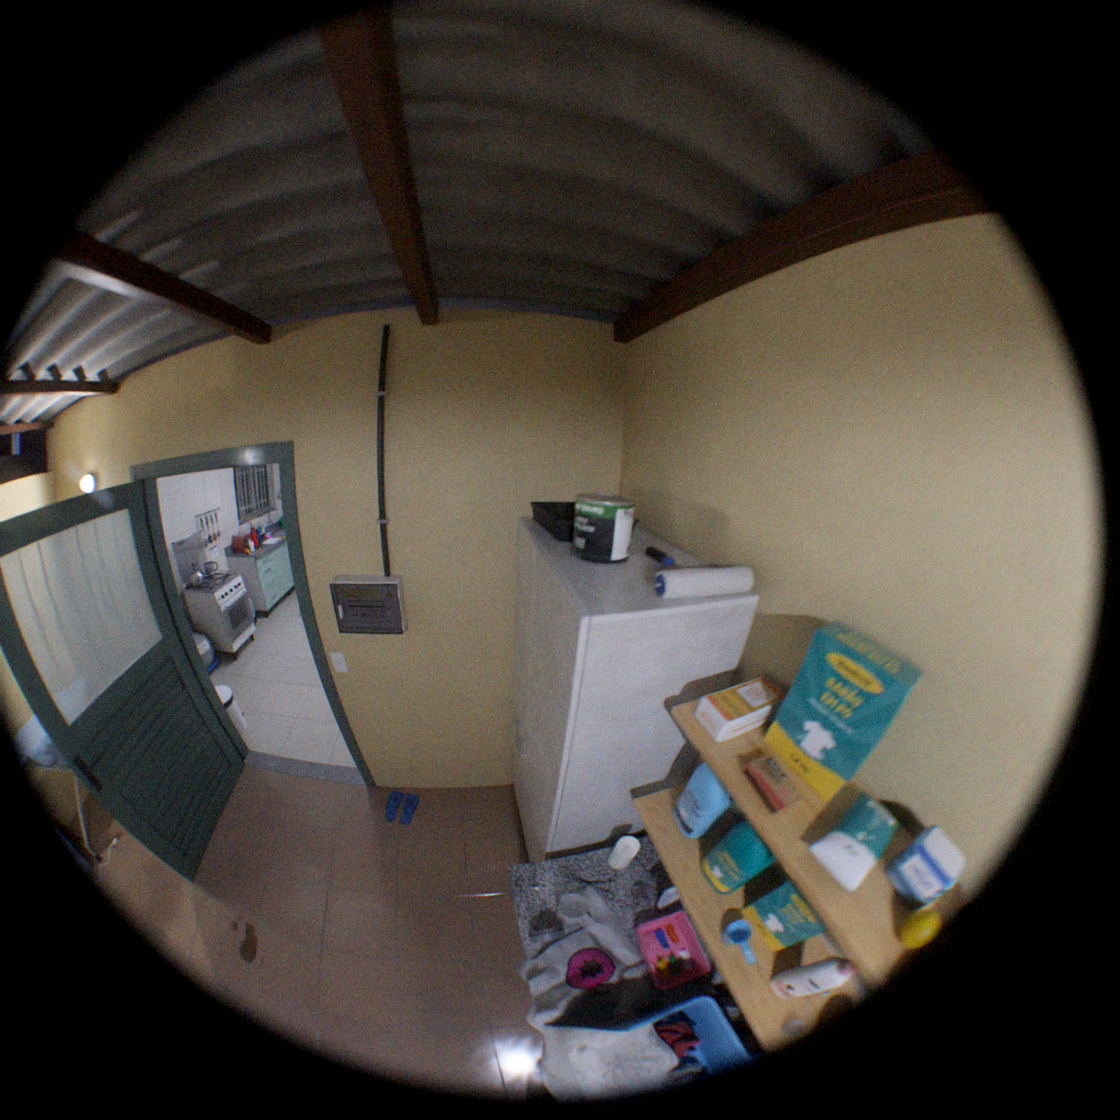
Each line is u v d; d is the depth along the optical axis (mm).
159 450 883
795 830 267
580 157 338
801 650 519
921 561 280
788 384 529
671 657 628
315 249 541
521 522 1211
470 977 564
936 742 186
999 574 141
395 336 1064
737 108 143
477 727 1649
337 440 1130
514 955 715
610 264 746
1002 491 134
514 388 1220
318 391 1055
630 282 887
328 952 487
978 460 169
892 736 272
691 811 550
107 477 776
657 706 667
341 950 529
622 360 1265
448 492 1284
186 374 836
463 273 823
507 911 972
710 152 250
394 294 924
